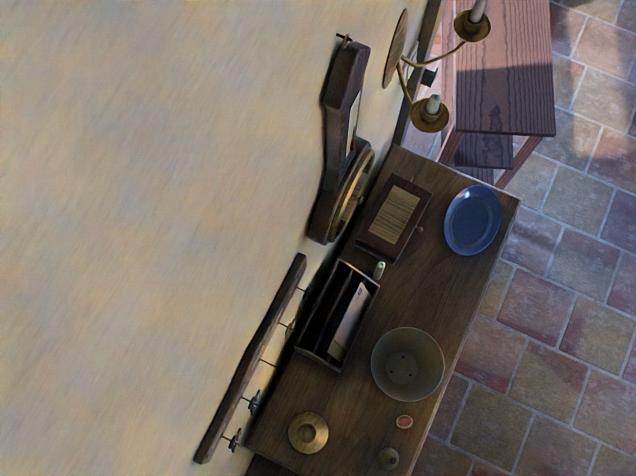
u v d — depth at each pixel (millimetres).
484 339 2479
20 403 374
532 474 2336
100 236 378
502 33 1951
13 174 274
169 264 516
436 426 2383
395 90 1489
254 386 1398
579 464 2346
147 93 356
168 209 462
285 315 1371
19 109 260
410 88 1665
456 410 2400
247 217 691
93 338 435
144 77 345
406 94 1225
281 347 1571
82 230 354
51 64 266
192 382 789
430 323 1670
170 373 669
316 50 660
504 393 2420
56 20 257
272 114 609
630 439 2373
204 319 707
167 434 783
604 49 2858
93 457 547
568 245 2591
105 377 490
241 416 1412
